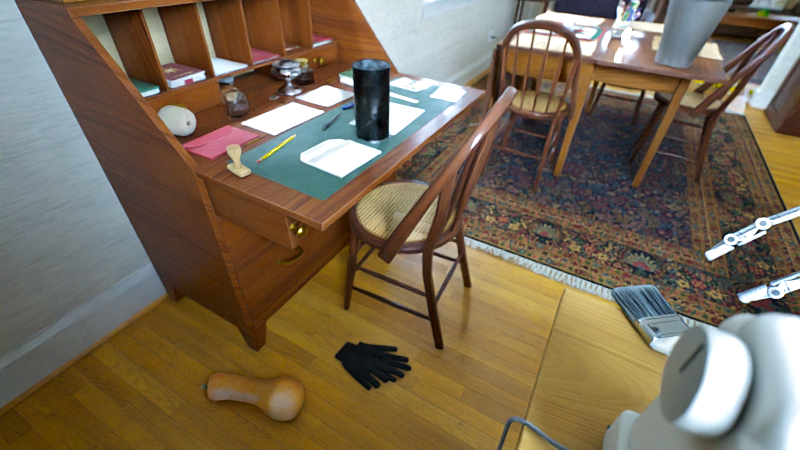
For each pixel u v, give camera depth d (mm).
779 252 1937
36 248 1130
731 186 2452
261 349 1387
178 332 1431
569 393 501
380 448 1138
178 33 1175
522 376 1342
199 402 1226
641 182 2447
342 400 1249
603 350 556
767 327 239
